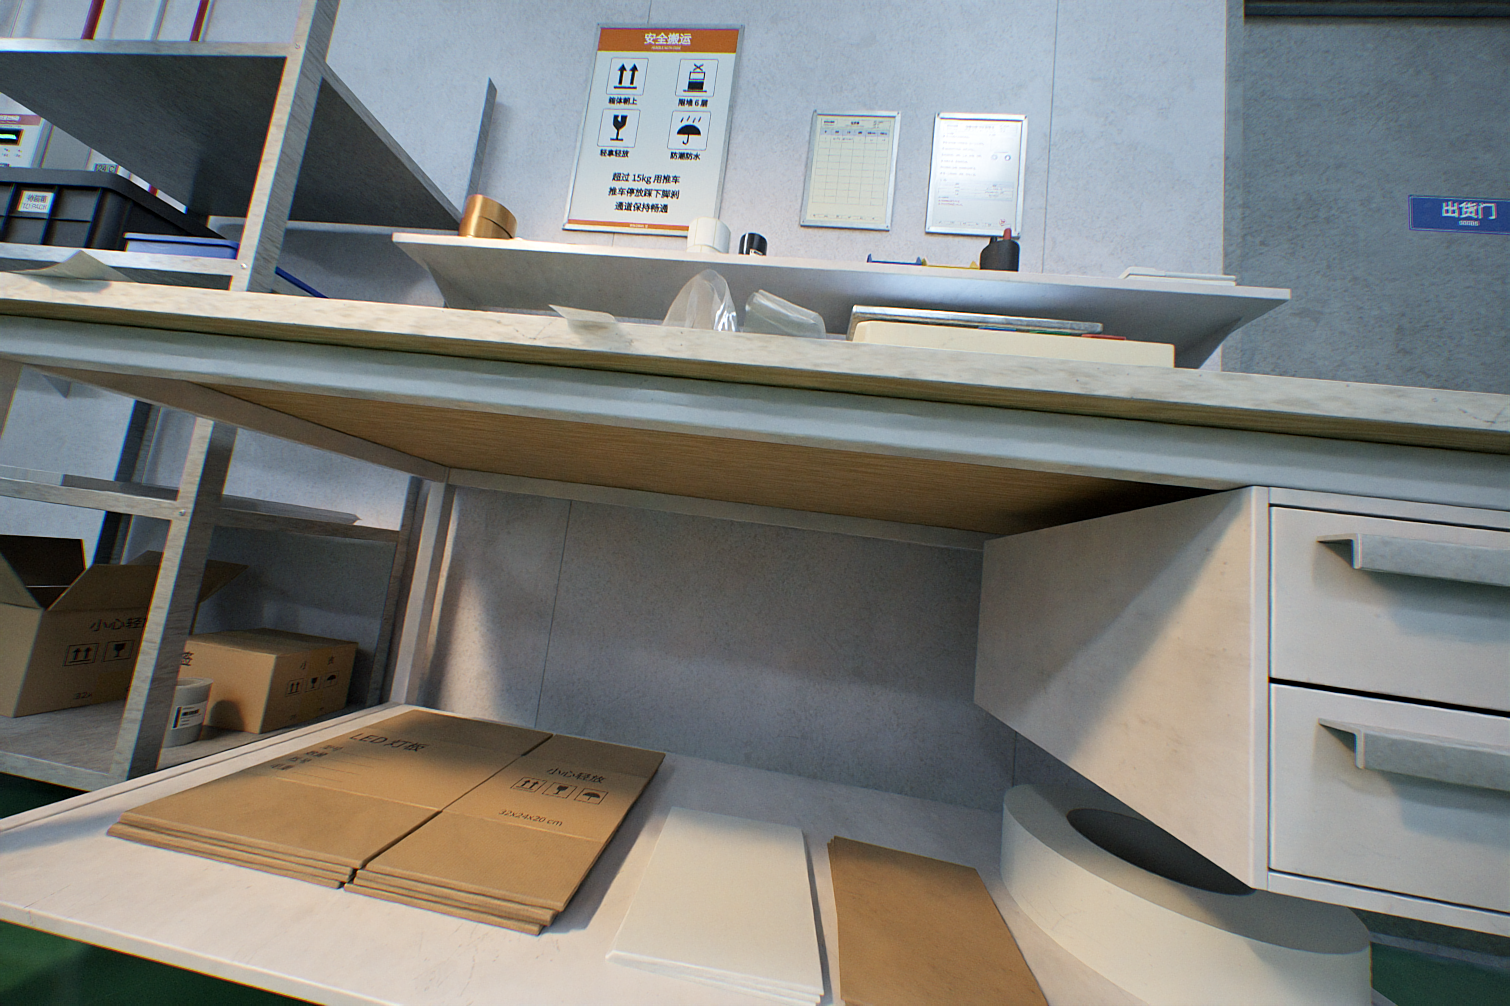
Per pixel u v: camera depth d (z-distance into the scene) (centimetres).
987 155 120.7
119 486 94.5
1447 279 112.2
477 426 69.4
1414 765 30.1
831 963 51.2
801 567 113.5
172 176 124.3
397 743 81.6
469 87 138.8
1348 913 56.2
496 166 134.8
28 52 93.7
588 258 97.6
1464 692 32.5
